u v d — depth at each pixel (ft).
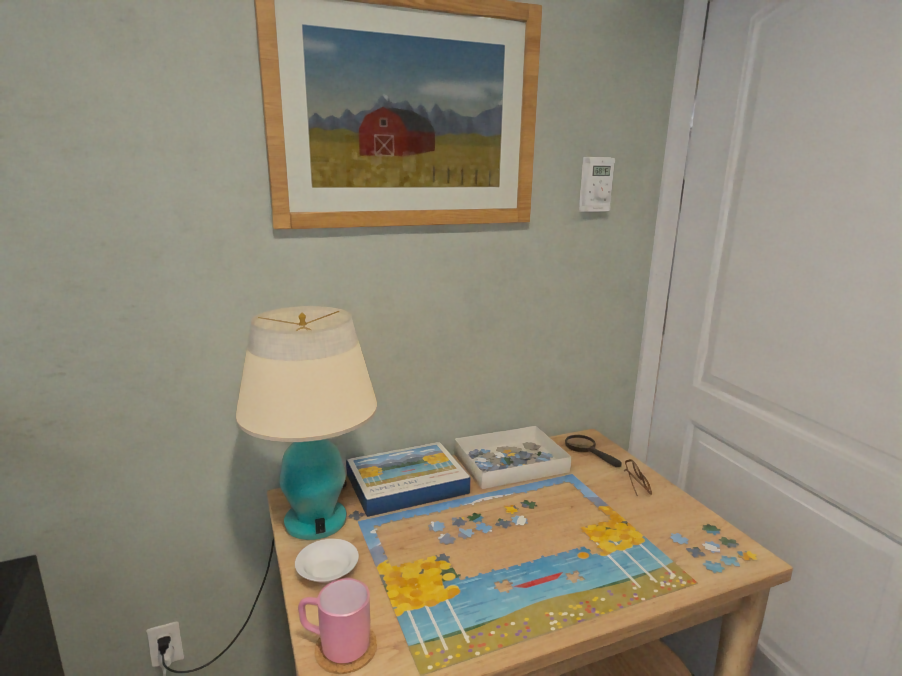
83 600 4.238
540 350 5.160
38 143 3.366
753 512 4.820
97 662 4.417
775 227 4.373
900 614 3.803
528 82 4.307
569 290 5.092
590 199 4.804
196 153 3.683
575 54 4.473
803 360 4.255
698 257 5.123
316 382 3.392
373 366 4.581
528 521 4.127
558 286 5.035
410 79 4.012
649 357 5.622
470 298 4.737
